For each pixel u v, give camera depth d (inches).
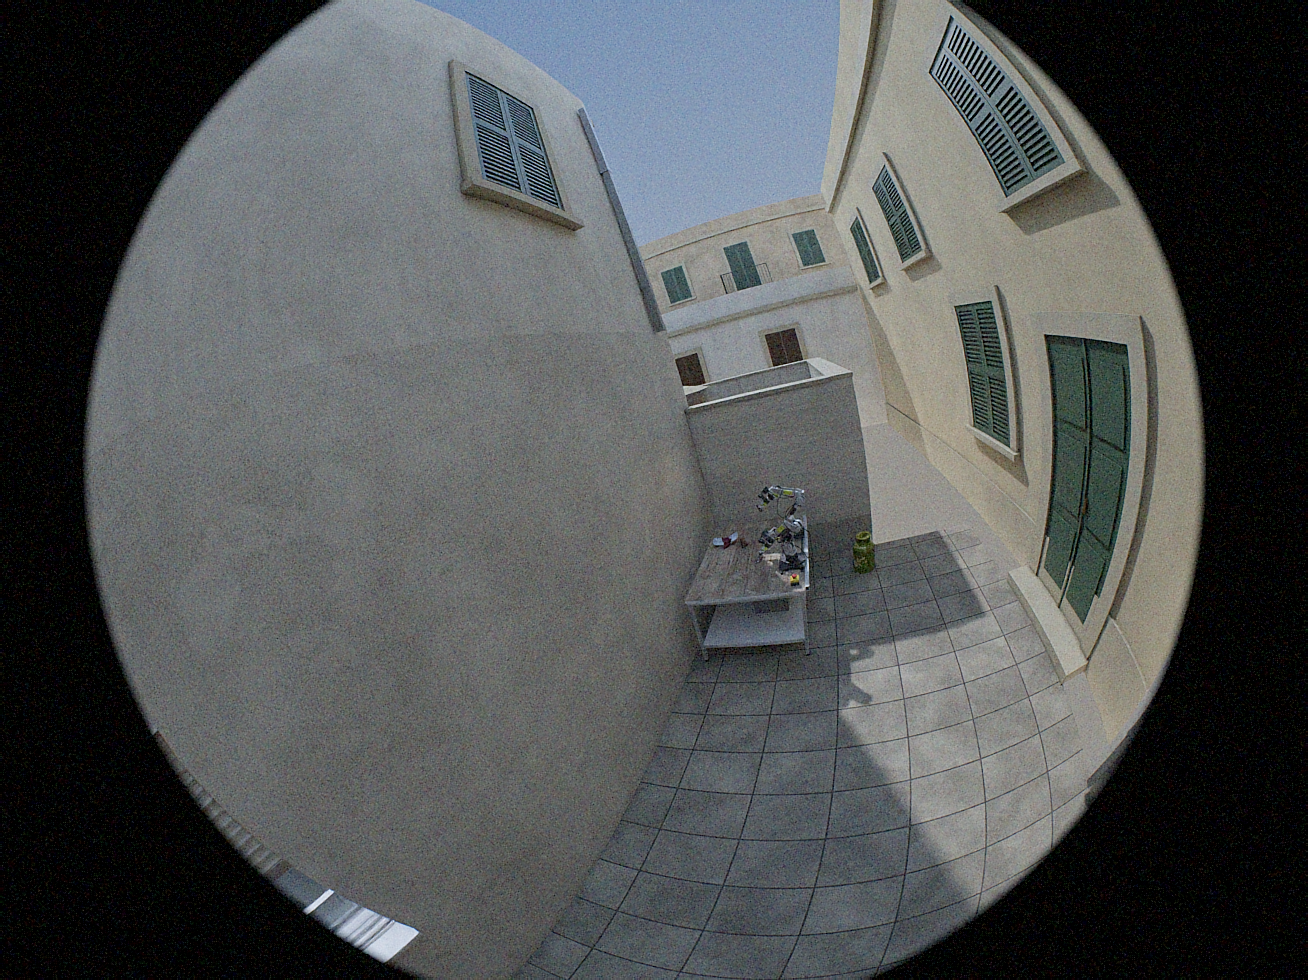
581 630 74.02
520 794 44.80
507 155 72.20
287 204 23.40
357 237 37.30
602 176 133.64
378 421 42.26
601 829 57.38
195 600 13.05
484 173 63.15
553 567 70.94
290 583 26.32
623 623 89.12
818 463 150.50
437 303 53.63
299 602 26.75
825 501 154.16
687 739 89.04
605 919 31.78
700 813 61.99
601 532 88.86
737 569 123.69
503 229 71.17
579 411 89.83
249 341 23.10
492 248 67.49
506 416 66.86
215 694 10.75
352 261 37.19
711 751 82.09
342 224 34.11
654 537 114.37
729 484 168.48
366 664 32.42
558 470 78.54
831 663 98.27
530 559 65.70
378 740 28.90
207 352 17.05
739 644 113.96
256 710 15.34
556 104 103.70
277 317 26.74
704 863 46.20
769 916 25.77
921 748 52.87
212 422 18.68
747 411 155.25
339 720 25.38
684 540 136.57
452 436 54.58
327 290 33.81
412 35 28.61
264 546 24.13
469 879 25.34
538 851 40.48
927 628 90.42
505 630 56.00
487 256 65.96
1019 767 25.63
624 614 90.44
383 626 36.71
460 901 20.21
